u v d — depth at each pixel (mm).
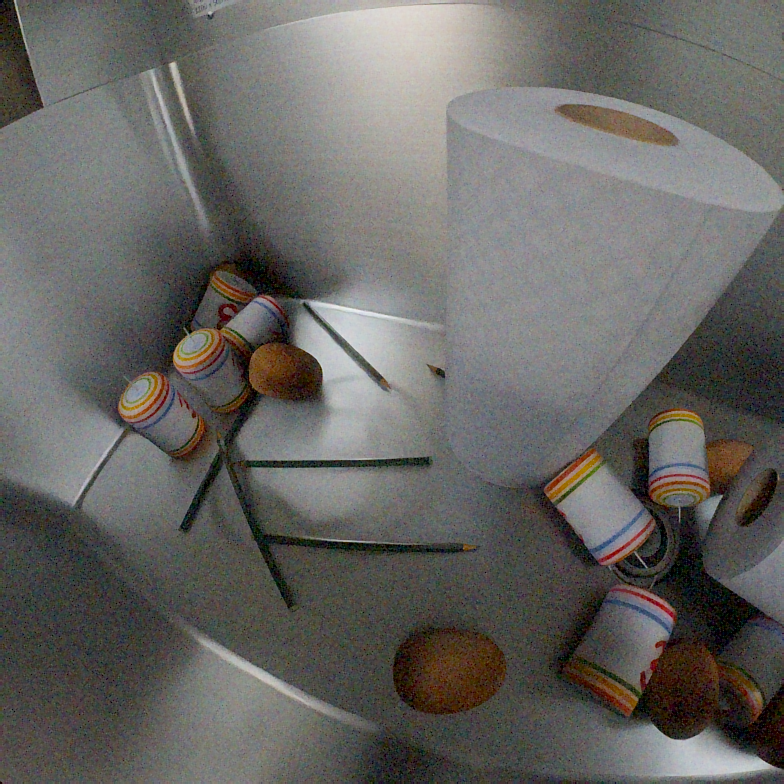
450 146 94
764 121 115
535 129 75
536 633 184
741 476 185
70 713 62
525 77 166
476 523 233
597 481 194
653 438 237
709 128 138
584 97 105
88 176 194
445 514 238
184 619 189
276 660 177
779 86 94
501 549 220
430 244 289
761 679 103
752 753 97
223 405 285
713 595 178
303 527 234
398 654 159
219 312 309
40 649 80
